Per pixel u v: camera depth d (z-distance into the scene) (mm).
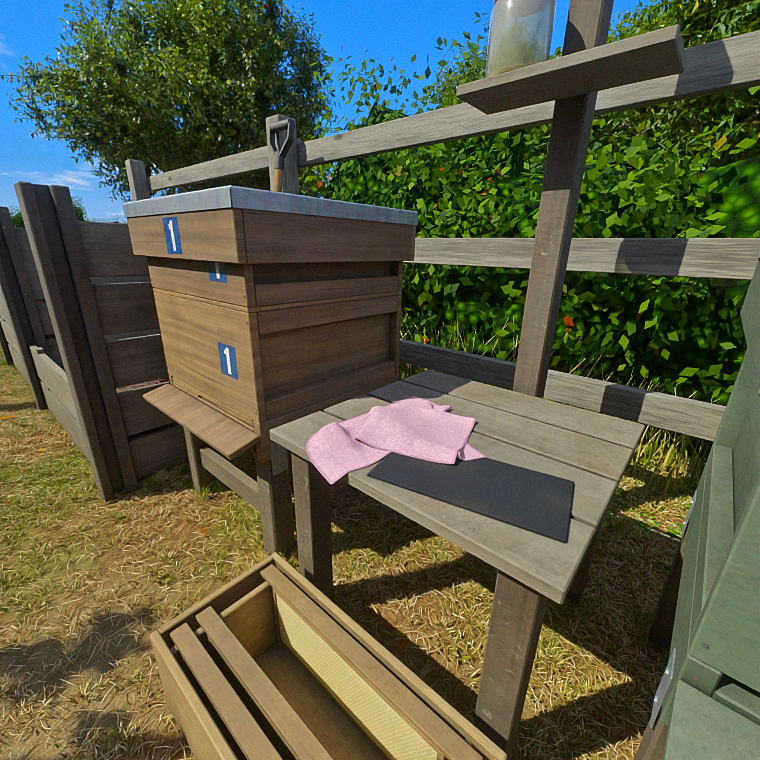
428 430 669
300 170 6117
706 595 357
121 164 6121
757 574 295
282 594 646
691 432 944
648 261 917
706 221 1339
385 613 805
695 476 1298
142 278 1912
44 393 1680
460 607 822
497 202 1795
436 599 840
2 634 730
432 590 862
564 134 727
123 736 585
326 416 727
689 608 403
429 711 485
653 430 1503
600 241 972
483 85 680
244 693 557
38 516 1066
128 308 1064
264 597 672
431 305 1603
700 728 319
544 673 697
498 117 1058
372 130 1338
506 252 1135
